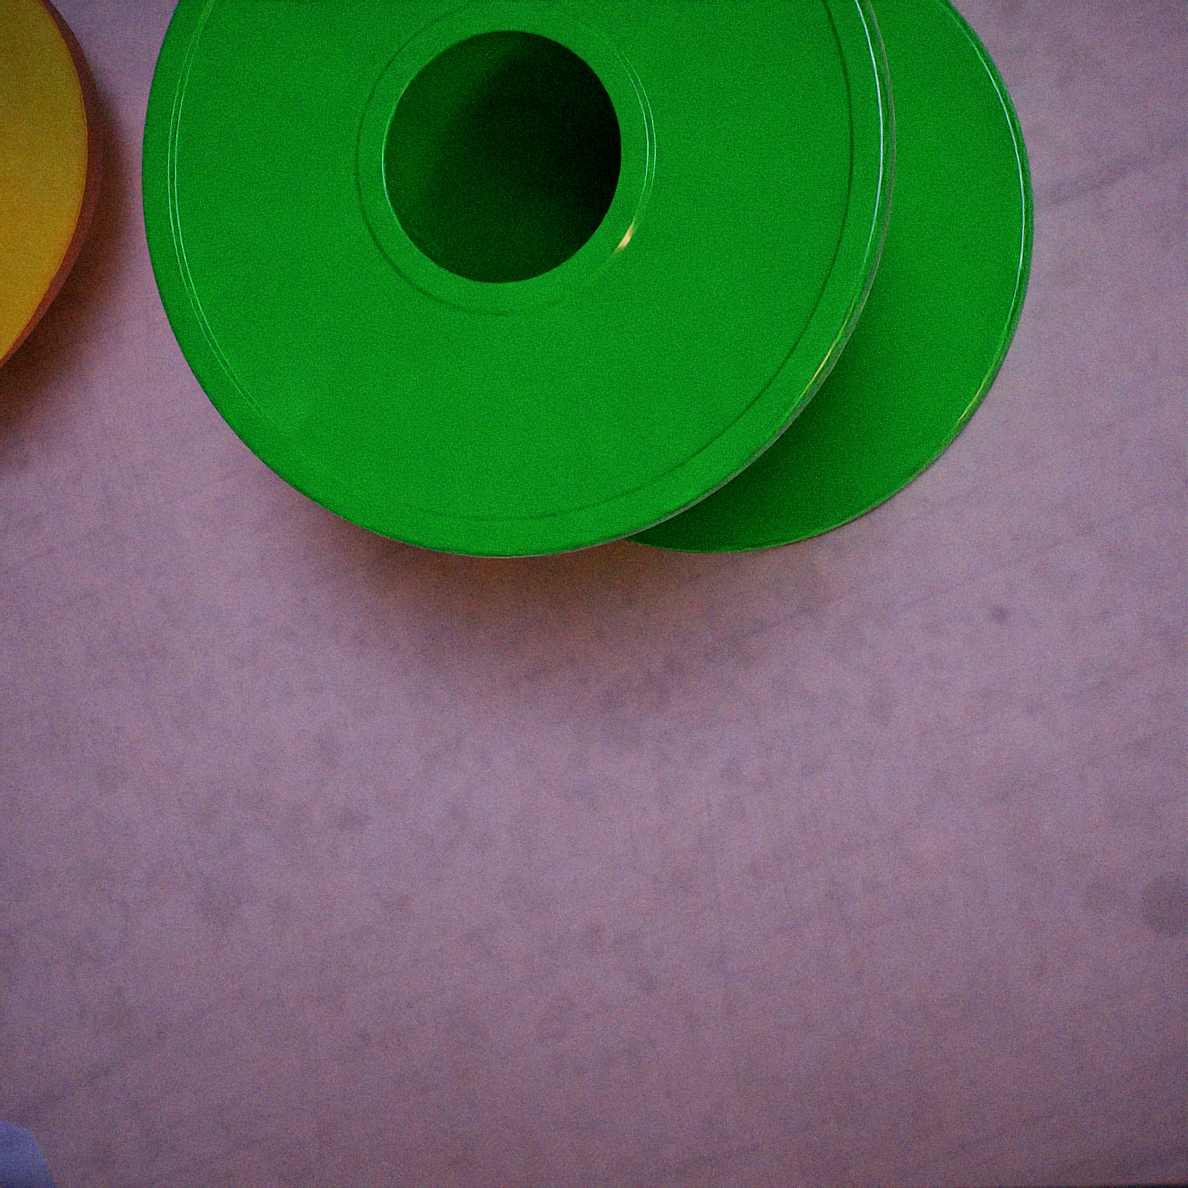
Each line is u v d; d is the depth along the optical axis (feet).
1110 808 1.049
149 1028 1.169
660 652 1.100
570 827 1.112
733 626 1.092
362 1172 1.141
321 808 1.144
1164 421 1.041
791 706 1.085
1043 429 1.055
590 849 1.110
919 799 1.071
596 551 1.108
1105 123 1.046
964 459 1.064
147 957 1.168
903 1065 1.074
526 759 1.117
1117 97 1.044
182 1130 1.165
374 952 1.138
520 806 1.118
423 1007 1.132
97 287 1.171
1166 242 1.040
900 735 1.073
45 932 1.182
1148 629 1.044
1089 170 1.048
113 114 1.168
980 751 1.063
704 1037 1.097
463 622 1.125
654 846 1.102
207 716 1.158
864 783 1.077
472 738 1.124
